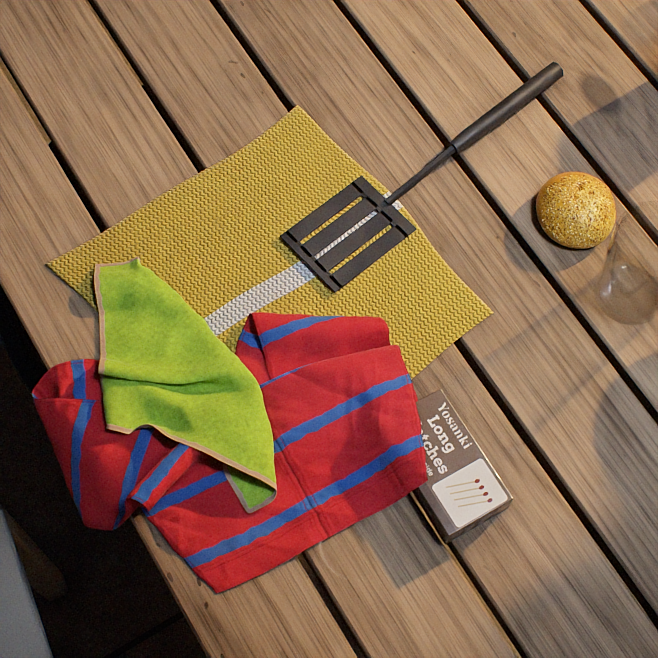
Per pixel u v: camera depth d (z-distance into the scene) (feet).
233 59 3.697
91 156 3.540
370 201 3.469
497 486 3.034
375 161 3.548
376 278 3.380
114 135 3.573
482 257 3.417
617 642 2.965
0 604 3.953
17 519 5.548
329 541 3.061
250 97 3.638
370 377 3.168
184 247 3.413
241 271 3.383
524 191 3.512
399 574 3.028
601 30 3.767
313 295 3.354
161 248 3.410
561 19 3.783
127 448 3.136
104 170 3.520
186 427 3.109
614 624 2.983
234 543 3.047
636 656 2.951
